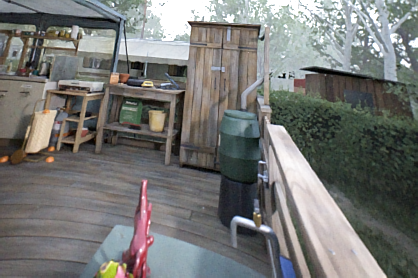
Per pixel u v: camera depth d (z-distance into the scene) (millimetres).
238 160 2422
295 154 1009
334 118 5788
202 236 2232
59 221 2318
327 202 675
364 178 5589
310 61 40777
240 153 2432
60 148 3878
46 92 4037
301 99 5767
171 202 2628
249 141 2460
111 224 2269
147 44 9571
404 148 5267
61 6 4293
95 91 4275
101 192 2716
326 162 6024
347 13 15253
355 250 545
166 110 6585
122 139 4267
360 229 4153
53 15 5034
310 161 5726
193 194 2830
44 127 3499
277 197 1338
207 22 3788
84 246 2075
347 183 5415
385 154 5593
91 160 3491
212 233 2276
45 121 3505
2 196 2724
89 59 10019
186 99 3675
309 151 5539
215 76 3672
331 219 609
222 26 3822
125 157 3689
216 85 3641
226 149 2488
